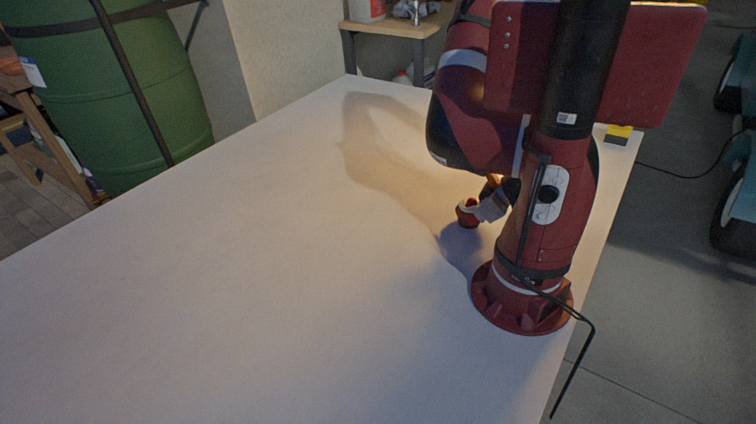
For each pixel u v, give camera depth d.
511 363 0.718
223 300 0.877
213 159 1.370
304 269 0.935
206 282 0.922
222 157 1.376
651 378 1.375
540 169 0.590
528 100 0.599
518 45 0.557
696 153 2.447
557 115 0.545
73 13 1.194
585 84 0.506
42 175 2.769
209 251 1.005
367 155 1.322
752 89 2.150
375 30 1.856
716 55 3.714
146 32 1.349
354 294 0.867
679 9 0.465
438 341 0.763
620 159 1.207
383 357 0.744
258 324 0.821
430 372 0.715
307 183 1.216
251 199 1.169
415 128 1.449
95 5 1.168
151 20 1.364
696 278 1.699
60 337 0.826
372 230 1.027
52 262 1.011
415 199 1.117
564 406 1.324
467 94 0.704
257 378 0.727
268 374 0.732
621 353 1.456
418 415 0.657
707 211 2.026
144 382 0.735
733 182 1.797
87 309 0.881
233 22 1.504
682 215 2.015
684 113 2.860
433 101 0.737
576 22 0.470
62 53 1.238
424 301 0.839
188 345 0.792
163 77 1.425
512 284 0.740
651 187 2.211
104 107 1.350
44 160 2.328
